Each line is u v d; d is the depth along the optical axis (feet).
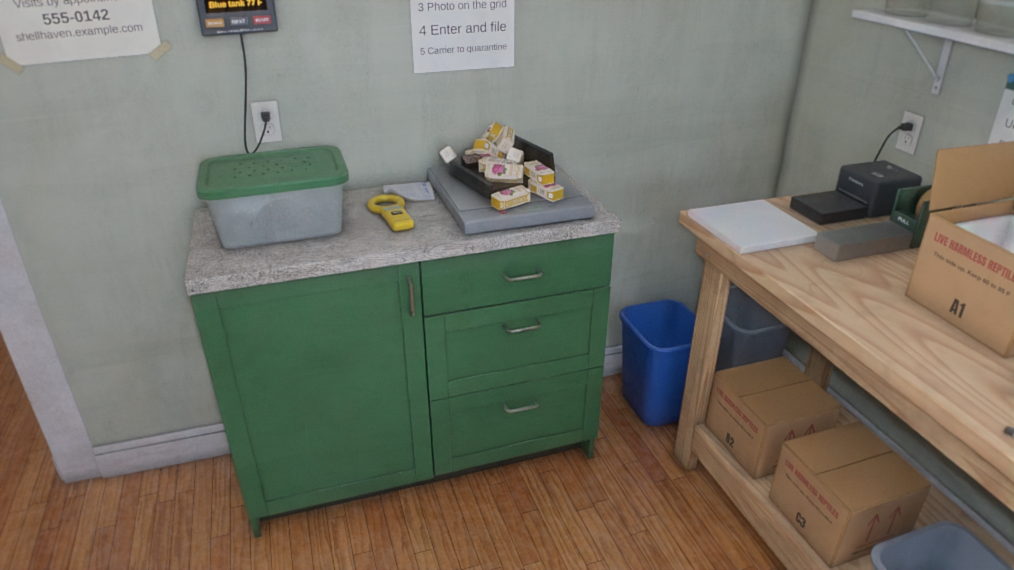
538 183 6.157
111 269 6.409
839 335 4.622
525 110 7.012
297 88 6.207
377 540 6.709
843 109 7.299
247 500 6.372
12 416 8.218
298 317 5.684
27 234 6.019
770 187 8.509
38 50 5.397
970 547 5.344
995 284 4.290
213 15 5.636
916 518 5.735
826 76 7.451
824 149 7.661
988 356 4.325
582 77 7.041
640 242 8.257
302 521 6.902
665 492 7.268
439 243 5.714
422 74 6.511
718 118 7.796
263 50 5.966
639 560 6.514
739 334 7.907
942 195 4.685
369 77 6.367
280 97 6.195
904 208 5.798
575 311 6.590
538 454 7.703
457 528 6.848
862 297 4.974
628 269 8.389
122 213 6.210
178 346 6.987
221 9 5.634
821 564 5.677
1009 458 3.530
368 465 6.655
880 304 4.889
